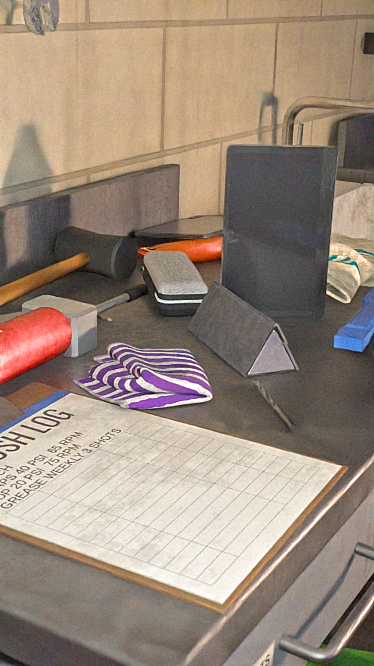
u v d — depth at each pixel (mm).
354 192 2030
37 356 960
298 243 1134
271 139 1912
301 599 775
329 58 2075
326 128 2140
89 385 946
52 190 1346
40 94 1282
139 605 619
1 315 1043
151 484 759
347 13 2109
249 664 702
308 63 1989
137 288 1148
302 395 945
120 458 799
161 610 615
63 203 1324
